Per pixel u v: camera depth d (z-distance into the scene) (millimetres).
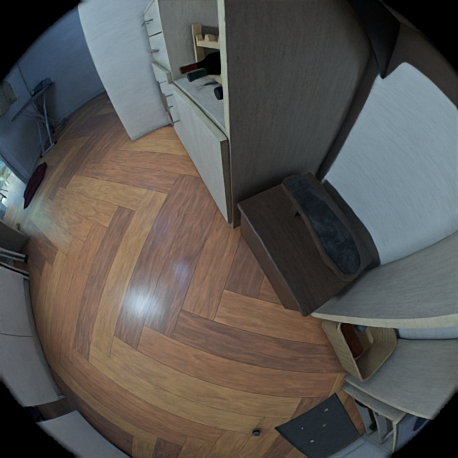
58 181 928
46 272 644
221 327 586
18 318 334
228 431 382
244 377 505
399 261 372
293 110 293
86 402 347
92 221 764
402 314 178
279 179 542
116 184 849
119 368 492
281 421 397
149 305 614
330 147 499
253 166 417
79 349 498
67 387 357
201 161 572
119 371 485
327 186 626
